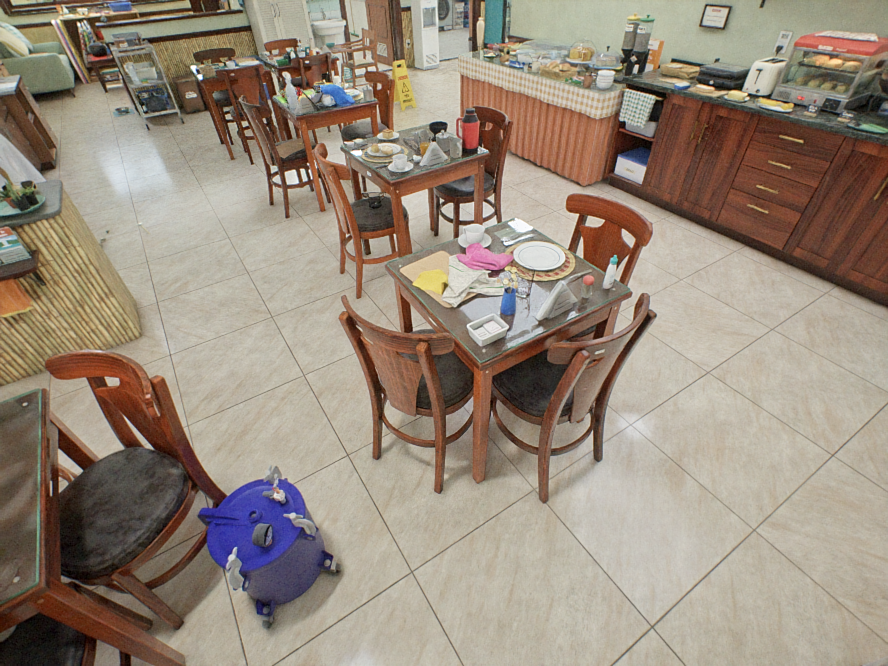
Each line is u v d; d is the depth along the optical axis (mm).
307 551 1483
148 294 3023
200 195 4169
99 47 6956
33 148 4622
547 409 1529
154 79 5622
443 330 1499
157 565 1706
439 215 3349
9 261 2090
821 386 2238
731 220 3169
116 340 2625
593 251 2065
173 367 2496
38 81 6684
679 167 3351
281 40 5221
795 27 2910
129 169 4711
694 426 2088
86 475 1449
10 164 3374
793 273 2947
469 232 1858
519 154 4536
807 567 1622
